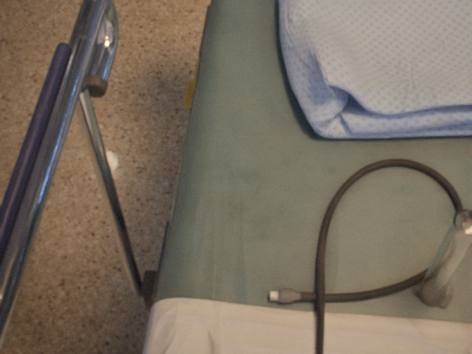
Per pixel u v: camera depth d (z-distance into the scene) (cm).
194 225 77.6
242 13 96.7
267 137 84.8
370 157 83.7
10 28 190.1
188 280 73.8
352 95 81.4
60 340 141.6
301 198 80.1
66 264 151.2
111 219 78.6
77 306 145.9
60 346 140.9
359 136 84.3
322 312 70.8
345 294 72.7
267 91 88.9
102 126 172.6
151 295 91.6
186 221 78.2
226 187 80.5
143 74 182.7
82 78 59.6
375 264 75.7
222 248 76.0
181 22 194.0
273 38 94.2
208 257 75.3
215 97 88.1
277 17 96.5
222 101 87.7
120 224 79.7
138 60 185.4
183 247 76.2
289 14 91.0
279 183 81.2
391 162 82.5
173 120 174.6
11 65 182.6
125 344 141.7
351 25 93.1
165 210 159.8
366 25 93.5
